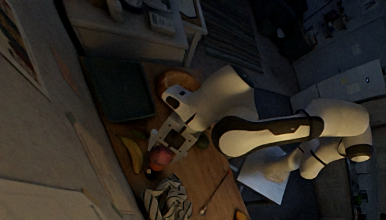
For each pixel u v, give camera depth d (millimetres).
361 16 991
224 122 197
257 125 221
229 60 1074
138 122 268
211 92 178
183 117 200
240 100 224
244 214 701
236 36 1010
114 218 122
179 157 313
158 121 325
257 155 793
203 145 462
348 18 1074
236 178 705
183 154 308
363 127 307
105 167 141
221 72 159
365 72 1262
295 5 1029
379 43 1164
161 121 334
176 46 242
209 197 572
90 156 96
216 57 939
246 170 743
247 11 961
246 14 971
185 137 250
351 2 893
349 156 424
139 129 256
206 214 566
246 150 255
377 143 1982
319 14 1186
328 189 2772
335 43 1455
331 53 1606
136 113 251
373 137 1993
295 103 2081
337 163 2372
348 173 2321
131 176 289
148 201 314
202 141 450
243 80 181
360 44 1302
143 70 208
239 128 210
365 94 1457
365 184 2798
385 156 2019
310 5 1115
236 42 1046
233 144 227
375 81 1276
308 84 2199
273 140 261
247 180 756
